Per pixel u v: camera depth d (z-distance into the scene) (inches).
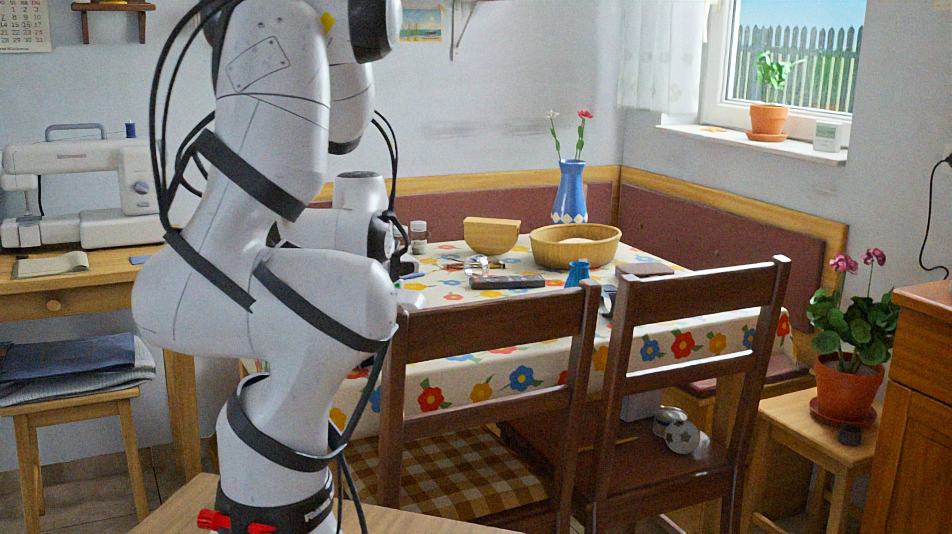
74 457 93.29
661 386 58.90
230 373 98.99
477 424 52.84
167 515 40.50
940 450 57.42
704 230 98.89
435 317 48.28
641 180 110.44
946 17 70.31
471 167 105.97
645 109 101.03
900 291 58.42
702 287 56.90
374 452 63.99
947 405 56.64
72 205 86.46
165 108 28.81
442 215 103.48
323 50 31.60
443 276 73.76
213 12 29.71
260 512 31.54
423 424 50.85
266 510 31.62
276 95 30.19
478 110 104.32
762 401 77.50
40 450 91.40
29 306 72.29
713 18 104.83
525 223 109.08
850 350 83.72
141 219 80.70
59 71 82.62
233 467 31.60
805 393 79.36
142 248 81.01
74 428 92.47
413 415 50.87
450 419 51.67
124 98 86.02
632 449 67.86
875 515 62.97
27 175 76.50
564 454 57.30
